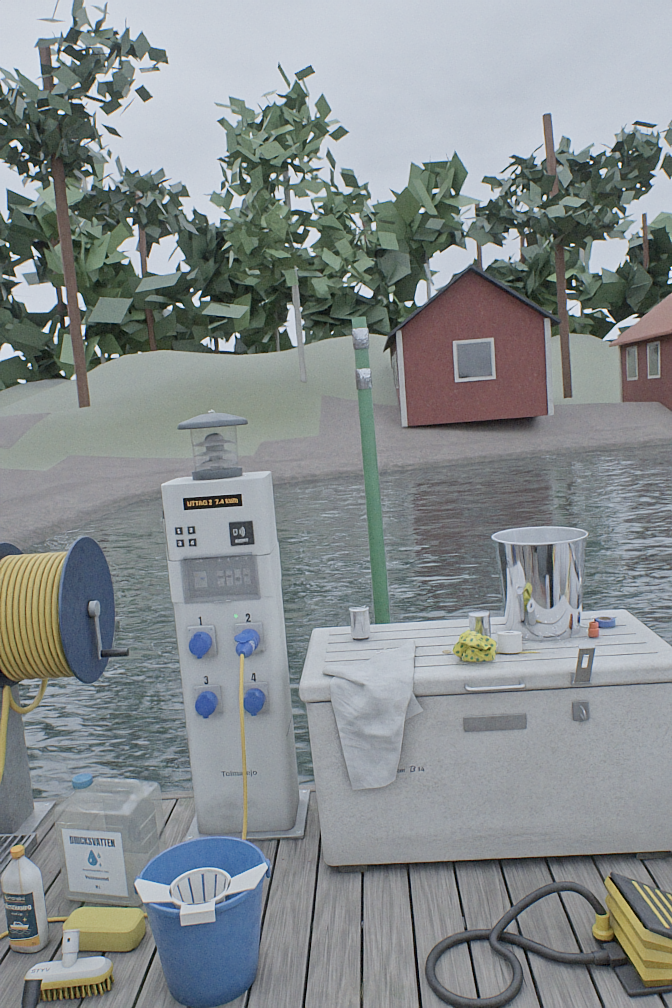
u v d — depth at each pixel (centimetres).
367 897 202.4
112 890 205.3
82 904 210.1
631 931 168.0
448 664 207.5
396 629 242.7
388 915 194.7
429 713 203.5
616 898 174.0
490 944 178.4
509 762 204.7
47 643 225.7
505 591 226.6
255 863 182.8
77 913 195.4
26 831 247.0
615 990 165.0
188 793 266.0
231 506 222.7
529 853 208.5
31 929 189.9
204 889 188.5
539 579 217.5
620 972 167.9
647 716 201.0
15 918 190.0
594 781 204.5
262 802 234.5
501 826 207.6
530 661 205.6
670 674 197.8
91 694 503.1
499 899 197.5
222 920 164.2
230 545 224.3
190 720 232.2
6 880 189.3
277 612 231.8
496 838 208.3
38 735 442.6
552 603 218.6
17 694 254.2
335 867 216.7
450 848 209.3
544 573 216.9
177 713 459.3
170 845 234.3
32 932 190.0
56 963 177.7
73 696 502.0
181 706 470.0
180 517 223.8
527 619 221.9
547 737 203.1
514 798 206.2
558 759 203.9
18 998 176.3
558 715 202.0
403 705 199.0
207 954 165.1
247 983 172.8
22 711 242.5
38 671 232.2
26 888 188.6
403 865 215.2
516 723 202.3
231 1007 168.5
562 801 205.8
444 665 207.6
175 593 227.0
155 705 474.9
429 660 211.6
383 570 367.7
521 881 204.1
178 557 225.5
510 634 210.6
